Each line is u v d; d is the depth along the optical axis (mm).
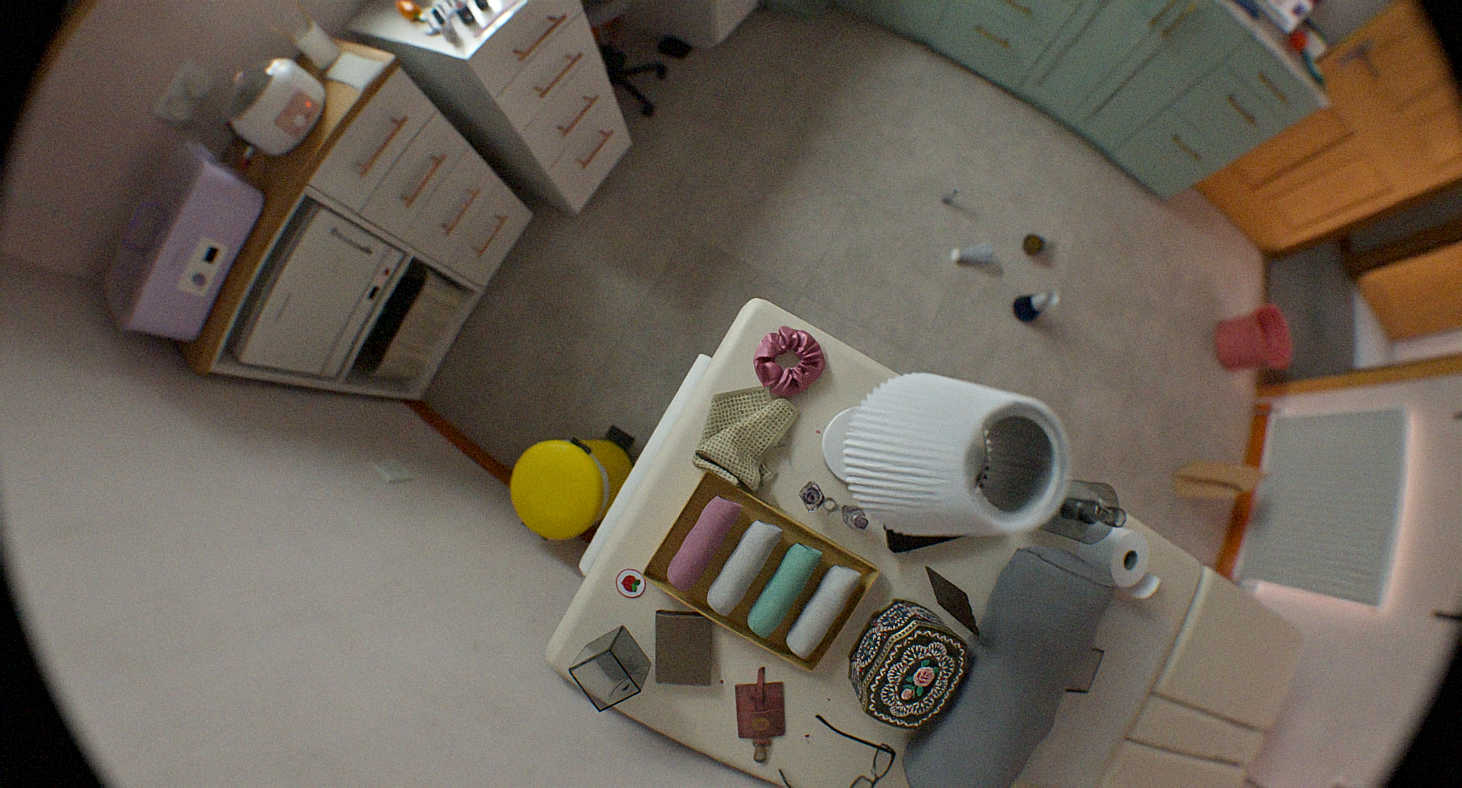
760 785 522
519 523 989
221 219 460
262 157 566
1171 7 780
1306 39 561
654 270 1358
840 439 584
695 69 1516
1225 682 503
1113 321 1350
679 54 1501
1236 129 927
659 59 1527
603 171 1331
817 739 518
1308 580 733
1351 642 511
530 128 926
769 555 569
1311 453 907
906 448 298
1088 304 1359
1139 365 1320
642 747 504
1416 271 987
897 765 507
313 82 541
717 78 1507
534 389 1287
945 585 504
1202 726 486
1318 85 596
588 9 978
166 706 138
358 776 231
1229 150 1007
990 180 1441
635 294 1344
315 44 546
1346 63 556
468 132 1059
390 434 947
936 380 336
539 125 948
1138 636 517
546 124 968
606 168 1337
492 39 661
